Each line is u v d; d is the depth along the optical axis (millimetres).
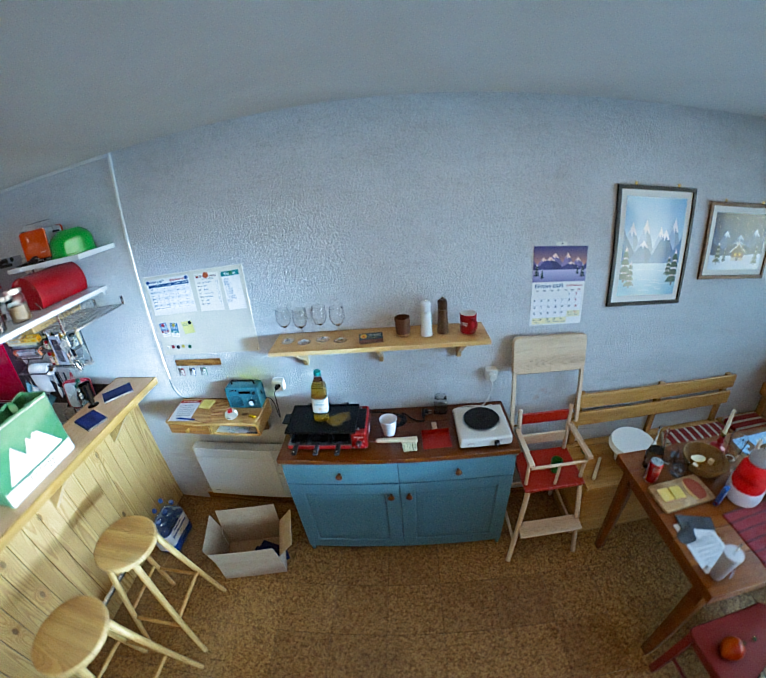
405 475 1720
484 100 1377
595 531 1928
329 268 1724
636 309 1747
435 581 1805
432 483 1741
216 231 1655
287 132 1461
